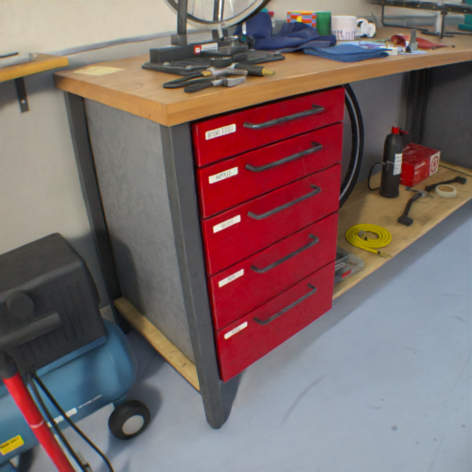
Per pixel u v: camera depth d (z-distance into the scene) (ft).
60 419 3.197
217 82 2.547
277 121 2.902
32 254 3.083
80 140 3.831
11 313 2.629
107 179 3.870
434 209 6.525
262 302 3.684
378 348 4.851
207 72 2.801
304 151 3.217
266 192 3.283
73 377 3.278
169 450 3.708
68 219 4.246
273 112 3.003
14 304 2.627
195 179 2.896
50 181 3.968
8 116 3.452
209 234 2.990
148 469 3.520
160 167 3.016
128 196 3.630
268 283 3.649
